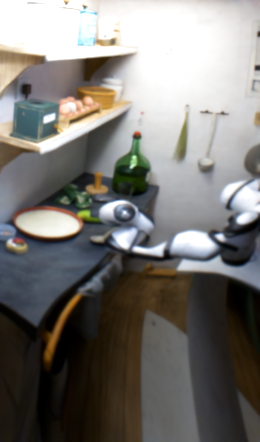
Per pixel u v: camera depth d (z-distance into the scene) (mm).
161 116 1830
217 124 1697
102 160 1945
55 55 1090
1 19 1234
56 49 1094
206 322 869
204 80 1752
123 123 1915
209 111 1724
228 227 683
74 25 1316
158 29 1881
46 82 1541
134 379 1044
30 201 1438
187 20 1818
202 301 882
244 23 1686
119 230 924
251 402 1084
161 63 1858
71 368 965
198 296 896
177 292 1383
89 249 1077
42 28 1146
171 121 1804
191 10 1813
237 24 1702
